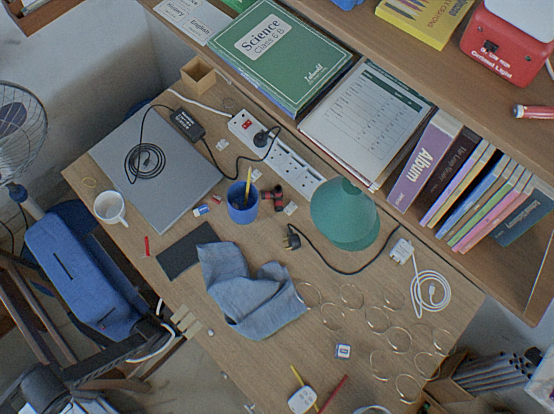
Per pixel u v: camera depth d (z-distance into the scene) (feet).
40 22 4.345
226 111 4.771
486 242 2.388
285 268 3.754
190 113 4.773
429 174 2.147
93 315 3.307
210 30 3.422
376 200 2.615
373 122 2.737
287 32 3.255
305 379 3.242
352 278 3.700
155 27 5.979
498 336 3.868
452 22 1.963
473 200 2.028
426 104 2.795
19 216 6.275
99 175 4.376
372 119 2.750
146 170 4.318
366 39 1.985
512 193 1.812
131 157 4.384
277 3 3.575
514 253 2.336
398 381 3.183
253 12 3.385
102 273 3.573
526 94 1.772
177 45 5.749
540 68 1.687
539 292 2.192
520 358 3.204
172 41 5.802
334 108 2.810
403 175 2.316
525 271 2.269
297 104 2.888
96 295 3.396
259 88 3.061
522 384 3.186
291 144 4.507
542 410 3.975
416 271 3.672
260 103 3.053
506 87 1.798
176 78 6.480
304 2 2.135
